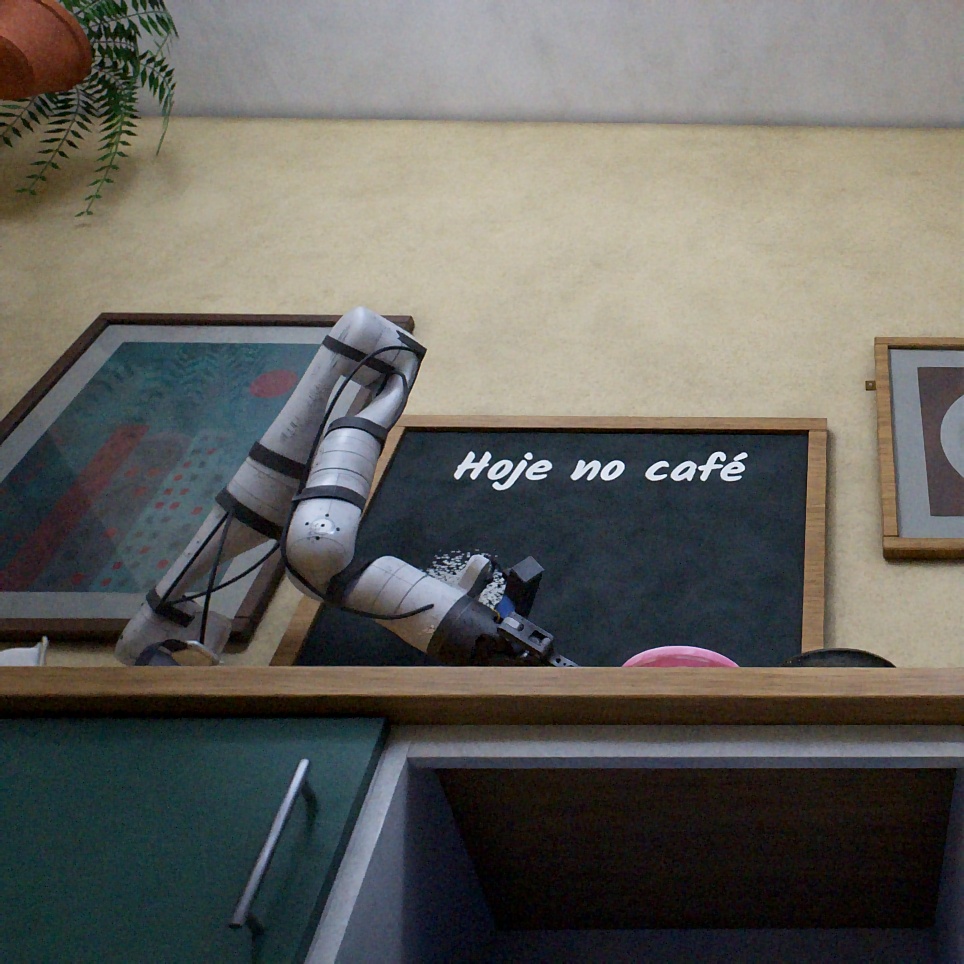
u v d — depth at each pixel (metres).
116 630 1.416
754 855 1.047
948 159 2.565
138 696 0.875
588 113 2.659
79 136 2.309
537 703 0.888
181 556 1.322
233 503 1.320
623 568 1.532
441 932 0.965
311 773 0.845
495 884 1.075
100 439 1.718
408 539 1.565
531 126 2.650
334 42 2.539
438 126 2.638
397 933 0.866
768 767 0.897
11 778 0.836
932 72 2.607
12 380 1.846
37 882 0.774
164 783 0.836
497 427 1.748
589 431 1.756
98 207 2.301
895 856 1.052
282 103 2.631
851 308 2.073
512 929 1.135
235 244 2.199
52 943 0.742
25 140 2.531
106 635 1.418
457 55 2.563
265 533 1.341
